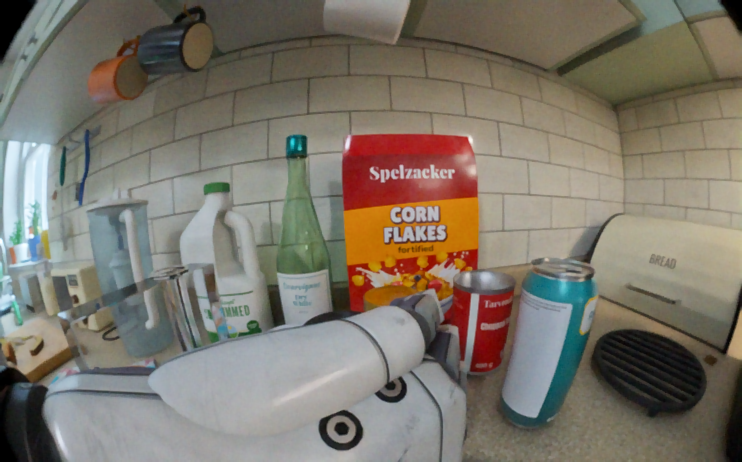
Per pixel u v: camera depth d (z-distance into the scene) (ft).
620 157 1.532
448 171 0.993
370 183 0.988
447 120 1.313
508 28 0.944
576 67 1.126
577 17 0.631
